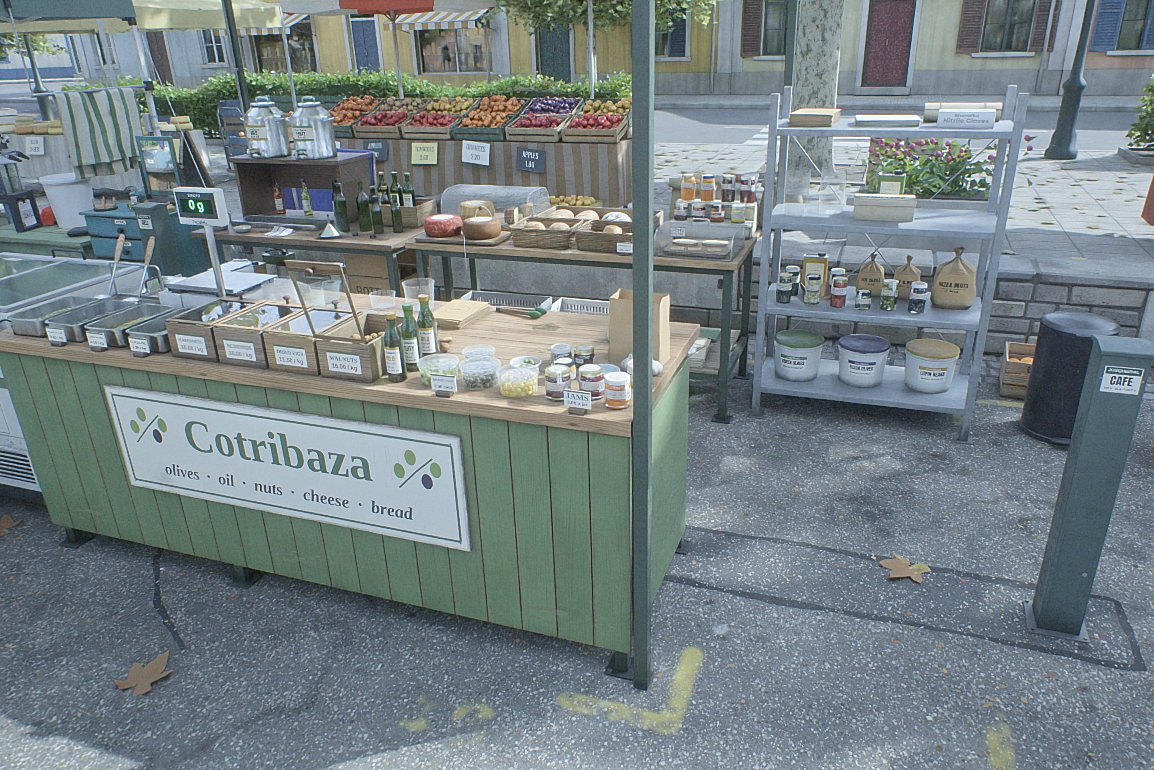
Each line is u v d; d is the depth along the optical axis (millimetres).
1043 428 3730
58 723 2353
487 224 4087
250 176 4964
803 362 3993
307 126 4571
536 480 2278
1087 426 2317
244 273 3094
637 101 1765
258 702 2406
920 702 2337
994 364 4597
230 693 2442
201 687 2468
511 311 2903
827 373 4132
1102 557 2937
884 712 2307
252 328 2455
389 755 2216
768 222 3687
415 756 2211
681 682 2434
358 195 4811
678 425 2682
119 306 2966
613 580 2321
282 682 2478
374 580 2657
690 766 2157
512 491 2325
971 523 3157
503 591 2482
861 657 2509
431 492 2411
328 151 4669
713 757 2181
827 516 3229
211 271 3133
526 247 4039
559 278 5493
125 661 2581
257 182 5025
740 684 2420
